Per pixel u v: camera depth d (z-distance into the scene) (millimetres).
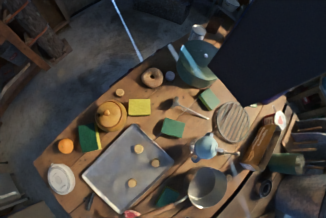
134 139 461
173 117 501
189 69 462
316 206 218
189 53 480
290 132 562
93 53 1357
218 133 503
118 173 423
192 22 1644
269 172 509
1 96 831
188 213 409
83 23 1469
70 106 1178
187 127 497
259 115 548
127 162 437
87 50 1360
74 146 429
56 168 367
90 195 389
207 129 503
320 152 392
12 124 1009
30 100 1124
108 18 1523
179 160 462
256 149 437
